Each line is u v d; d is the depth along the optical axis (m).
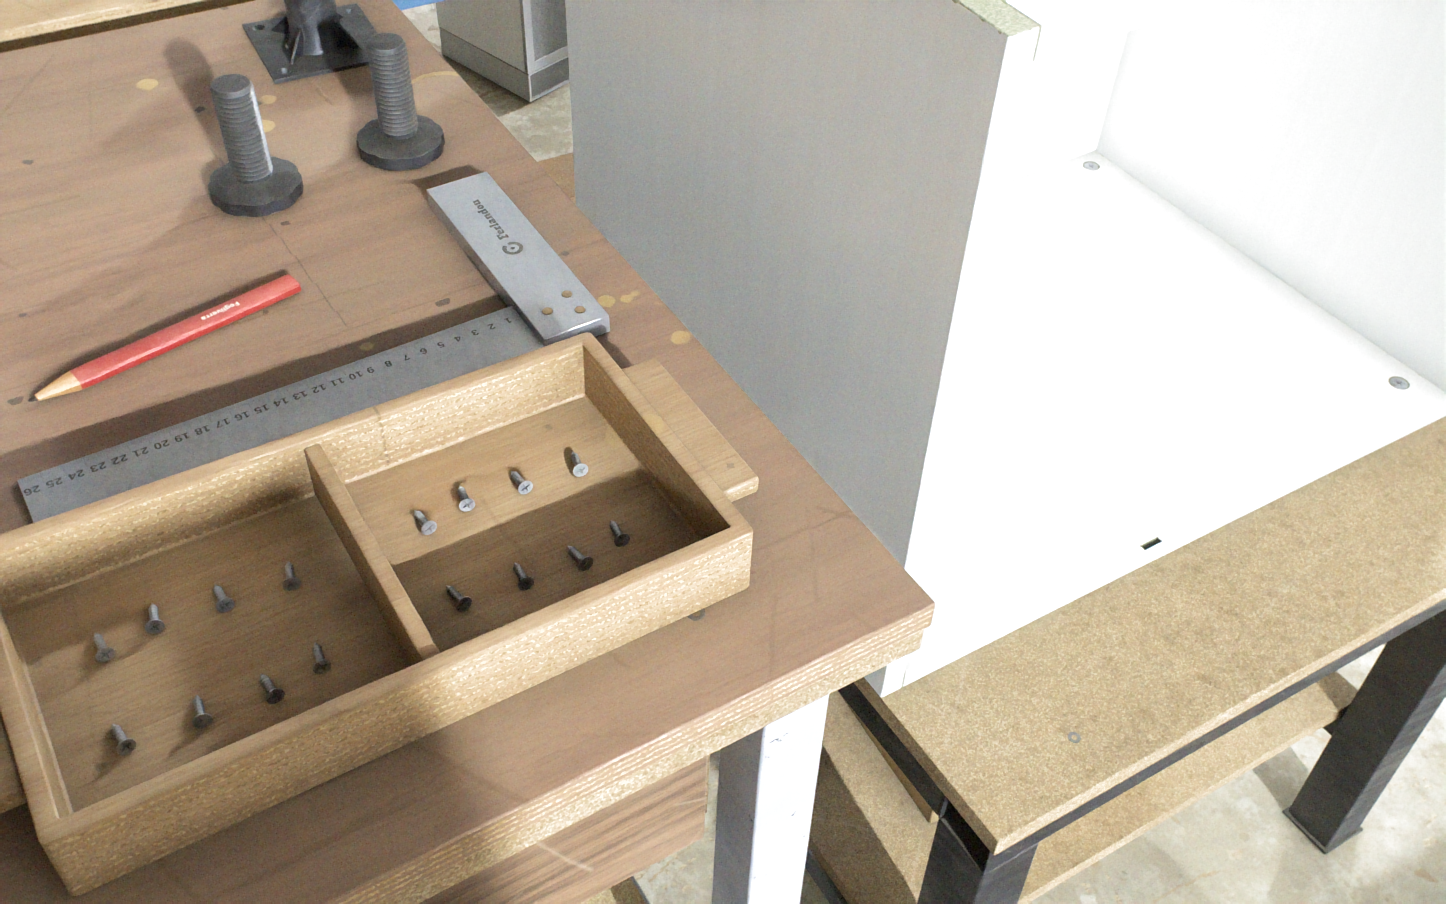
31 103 0.926
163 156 0.889
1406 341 1.207
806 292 0.861
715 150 0.900
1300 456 1.131
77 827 0.513
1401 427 1.161
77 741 0.578
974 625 0.998
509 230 0.825
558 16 2.408
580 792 0.584
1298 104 1.217
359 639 0.618
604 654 0.622
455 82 0.965
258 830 0.557
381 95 0.867
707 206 0.938
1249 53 1.242
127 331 0.768
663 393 0.692
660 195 0.997
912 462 0.822
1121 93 1.388
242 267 0.812
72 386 0.728
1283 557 1.077
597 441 0.711
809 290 0.857
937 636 0.990
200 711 0.585
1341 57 1.166
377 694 0.556
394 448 0.689
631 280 0.815
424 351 0.755
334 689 0.599
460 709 0.590
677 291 1.030
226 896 0.537
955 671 0.991
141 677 0.601
